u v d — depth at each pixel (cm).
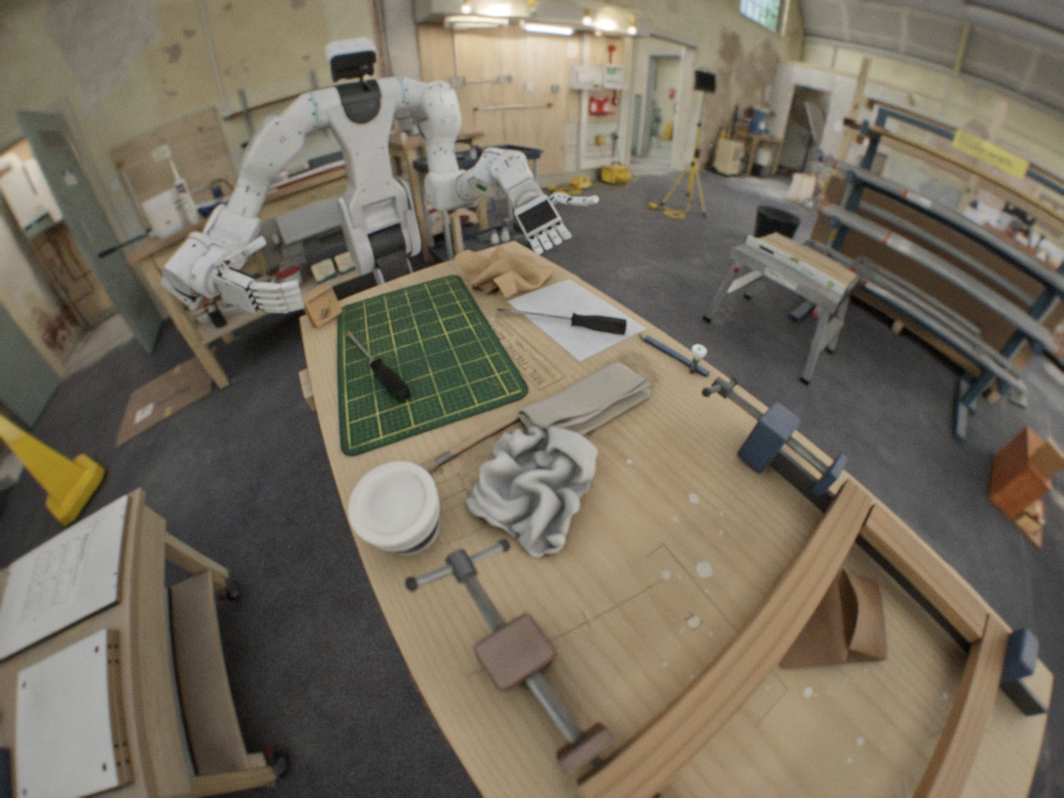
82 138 114.6
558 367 58.9
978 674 15.4
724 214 355.6
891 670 22.6
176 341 206.1
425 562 36.6
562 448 41.4
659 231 301.6
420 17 209.2
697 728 20.0
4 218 118.7
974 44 197.2
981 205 281.2
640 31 287.3
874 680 22.5
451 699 26.5
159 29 109.5
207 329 154.3
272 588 94.7
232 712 52.6
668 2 309.7
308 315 68.3
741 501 40.6
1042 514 82.7
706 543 37.1
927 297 137.9
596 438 48.6
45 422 143.0
